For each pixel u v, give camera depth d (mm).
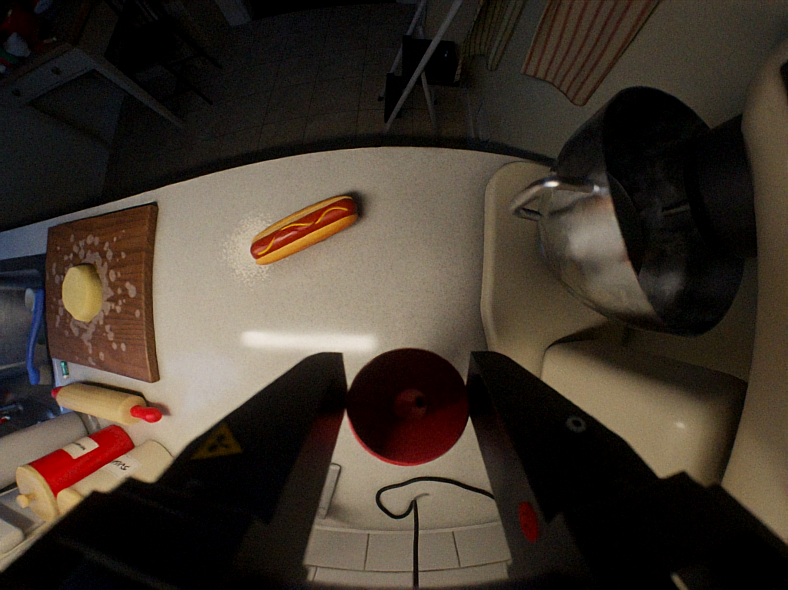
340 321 286
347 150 280
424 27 727
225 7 954
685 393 86
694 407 77
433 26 719
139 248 253
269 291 282
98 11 437
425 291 287
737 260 108
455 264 287
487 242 261
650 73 187
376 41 1148
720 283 117
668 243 174
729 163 58
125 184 1115
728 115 121
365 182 282
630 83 221
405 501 295
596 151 101
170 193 272
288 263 282
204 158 1140
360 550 255
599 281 131
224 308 281
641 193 187
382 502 294
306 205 281
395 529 297
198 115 1124
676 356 208
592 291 145
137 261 253
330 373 80
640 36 180
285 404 63
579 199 124
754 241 60
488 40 581
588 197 115
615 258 108
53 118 667
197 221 275
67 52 419
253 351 283
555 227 162
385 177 282
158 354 278
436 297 288
